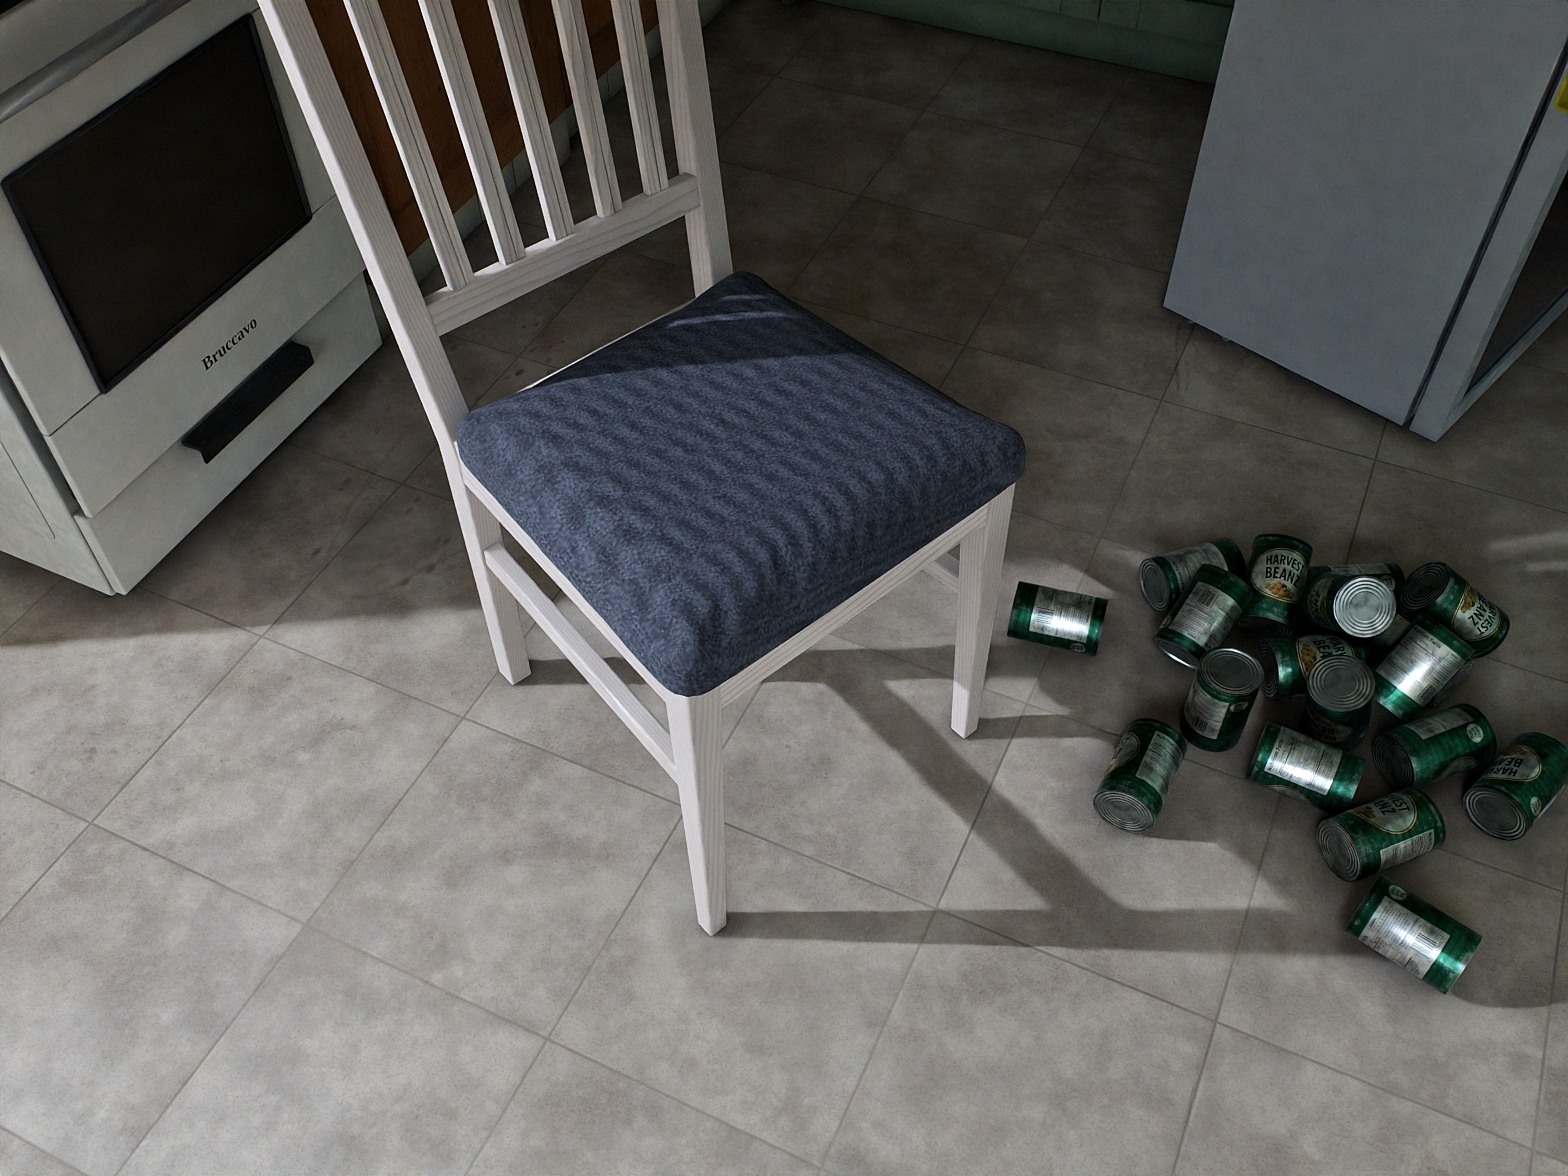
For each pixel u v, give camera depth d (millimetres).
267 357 1861
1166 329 2183
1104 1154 1359
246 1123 1390
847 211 2403
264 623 1815
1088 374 2115
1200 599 1700
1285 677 1665
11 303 1475
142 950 1514
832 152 2524
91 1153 1373
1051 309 2219
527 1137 1377
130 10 1494
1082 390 2091
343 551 1897
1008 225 2370
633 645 1205
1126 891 1545
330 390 2033
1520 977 1473
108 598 1847
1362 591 1632
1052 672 1745
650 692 1733
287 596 1845
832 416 1330
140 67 1529
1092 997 1464
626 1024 1452
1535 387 2082
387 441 2039
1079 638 1719
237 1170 1360
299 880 1568
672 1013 1459
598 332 2197
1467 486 1948
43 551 1794
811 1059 1425
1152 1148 1362
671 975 1487
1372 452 1996
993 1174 1348
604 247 1426
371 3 1175
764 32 2815
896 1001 1465
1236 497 1941
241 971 1497
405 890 1558
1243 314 2093
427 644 1788
